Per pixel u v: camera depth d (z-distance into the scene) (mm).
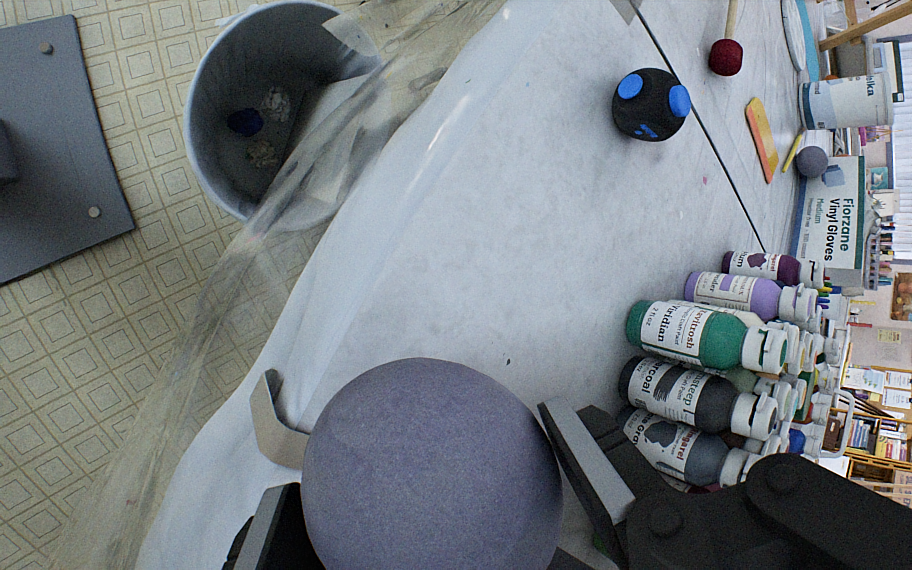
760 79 497
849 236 559
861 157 642
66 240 313
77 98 333
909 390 2791
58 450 249
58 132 311
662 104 208
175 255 457
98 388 320
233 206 356
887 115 610
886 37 2900
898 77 2928
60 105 312
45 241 288
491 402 68
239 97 552
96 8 351
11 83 254
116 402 337
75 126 331
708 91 351
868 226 579
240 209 383
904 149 3154
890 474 2054
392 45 805
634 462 60
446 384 66
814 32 1046
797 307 242
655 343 220
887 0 2790
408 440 52
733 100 403
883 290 3612
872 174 3332
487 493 52
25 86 270
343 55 538
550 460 70
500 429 63
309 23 463
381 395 59
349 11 724
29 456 216
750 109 438
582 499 61
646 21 272
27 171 274
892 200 3293
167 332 427
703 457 181
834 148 1226
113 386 339
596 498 50
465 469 53
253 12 362
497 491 53
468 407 63
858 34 1002
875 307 3722
